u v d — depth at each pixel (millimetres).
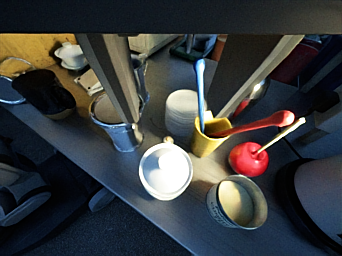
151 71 549
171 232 245
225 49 71
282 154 351
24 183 650
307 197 242
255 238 245
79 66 521
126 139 286
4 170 508
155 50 631
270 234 250
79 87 469
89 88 435
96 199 822
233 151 296
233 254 231
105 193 843
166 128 383
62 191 861
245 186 246
